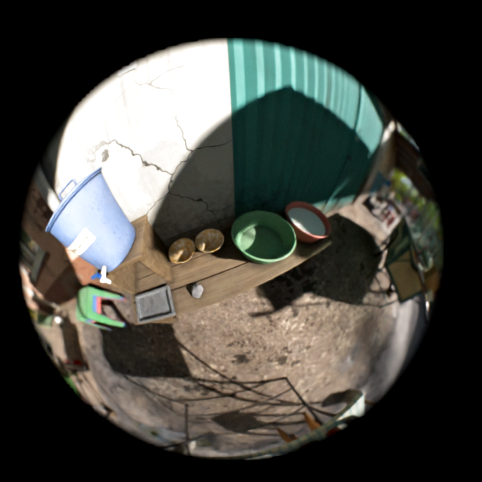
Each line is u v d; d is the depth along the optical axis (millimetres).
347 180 1000
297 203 756
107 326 645
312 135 469
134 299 527
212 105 228
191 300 542
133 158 278
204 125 297
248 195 787
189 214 644
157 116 190
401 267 353
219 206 686
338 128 371
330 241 702
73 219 113
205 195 589
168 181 442
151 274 627
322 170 771
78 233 140
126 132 175
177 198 533
